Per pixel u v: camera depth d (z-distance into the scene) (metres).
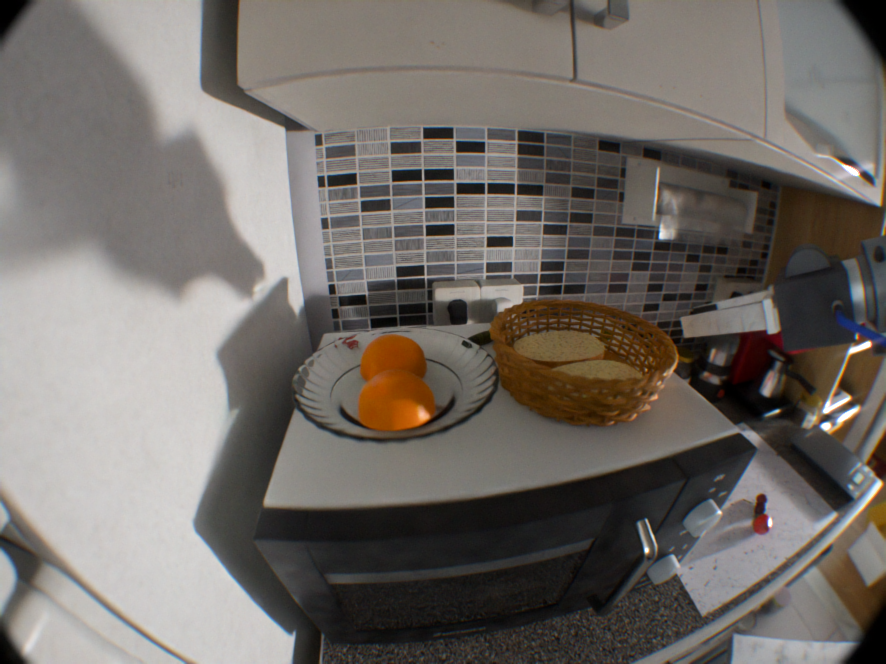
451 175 0.579
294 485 0.247
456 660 0.303
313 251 0.607
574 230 0.645
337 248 0.611
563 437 0.294
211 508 0.234
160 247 0.199
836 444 0.459
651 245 0.675
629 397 0.278
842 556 0.742
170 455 0.195
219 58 0.240
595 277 0.693
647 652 0.271
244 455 0.315
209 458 0.248
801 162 0.310
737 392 0.703
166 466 0.188
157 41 0.147
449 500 0.243
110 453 0.137
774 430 0.586
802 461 0.479
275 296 0.454
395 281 0.650
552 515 0.221
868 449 0.621
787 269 0.216
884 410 0.571
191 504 0.207
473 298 0.637
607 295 0.714
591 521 0.232
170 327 0.213
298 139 0.520
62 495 0.095
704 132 0.340
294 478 0.254
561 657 0.292
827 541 0.298
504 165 0.580
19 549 0.079
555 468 0.261
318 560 0.216
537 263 0.666
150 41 0.140
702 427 0.283
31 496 0.076
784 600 0.675
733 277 0.737
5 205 0.069
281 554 0.210
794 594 0.729
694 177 0.608
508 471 0.262
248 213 0.359
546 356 0.385
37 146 0.080
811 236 0.570
